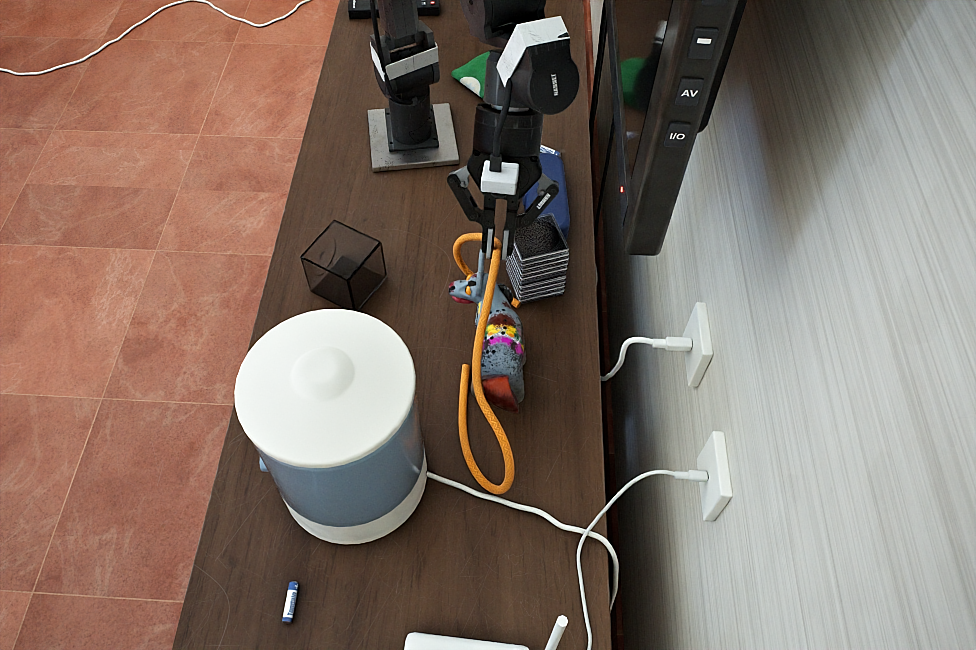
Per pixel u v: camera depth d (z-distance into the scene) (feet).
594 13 7.007
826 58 1.826
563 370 3.299
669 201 1.828
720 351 2.606
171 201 6.204
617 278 4.967
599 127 6.273
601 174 6.015
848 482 1.621
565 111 4.230
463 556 2.842
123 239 5.973
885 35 1.538
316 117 4.170
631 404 4.255
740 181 2.464
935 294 1.325
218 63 7.196
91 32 7.444
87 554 4.590
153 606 4.429
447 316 3.447
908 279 1.417
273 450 2.253
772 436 2.081
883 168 1.529
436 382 3.255
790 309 1.994
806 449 1.850
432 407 3.188
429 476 2.953
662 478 3.400
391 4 3.383
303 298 3.489
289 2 7.757
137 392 5.217
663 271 3.576
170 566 4.561
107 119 6.743
